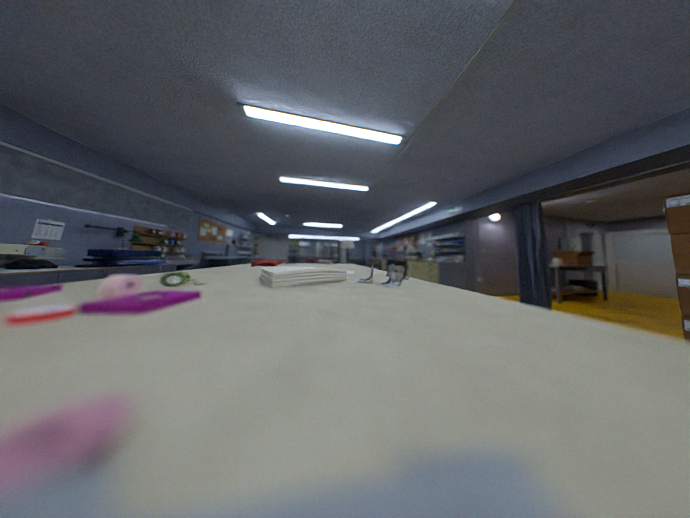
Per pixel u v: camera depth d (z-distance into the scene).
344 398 0.119
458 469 0.074
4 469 0.067
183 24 0.742
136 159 1.824
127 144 1.574
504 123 1.247
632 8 0.670
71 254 1.589
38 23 0.748
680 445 0.092
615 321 2.016
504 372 0.149
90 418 0.088
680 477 0.079
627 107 1.099
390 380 0.137
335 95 1.056
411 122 1.254
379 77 0.945
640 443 0.093
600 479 0.077
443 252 3.757
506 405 0.116
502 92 1.016
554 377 0.144
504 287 3.324
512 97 1.046
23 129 1.258
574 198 2.713
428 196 2.749
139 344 0.184
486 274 3.252
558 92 1.010
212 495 0.070
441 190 2.497
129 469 0.078
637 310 2.495
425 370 0.150
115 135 1.456
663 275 3.480
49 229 1.452
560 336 0.223
